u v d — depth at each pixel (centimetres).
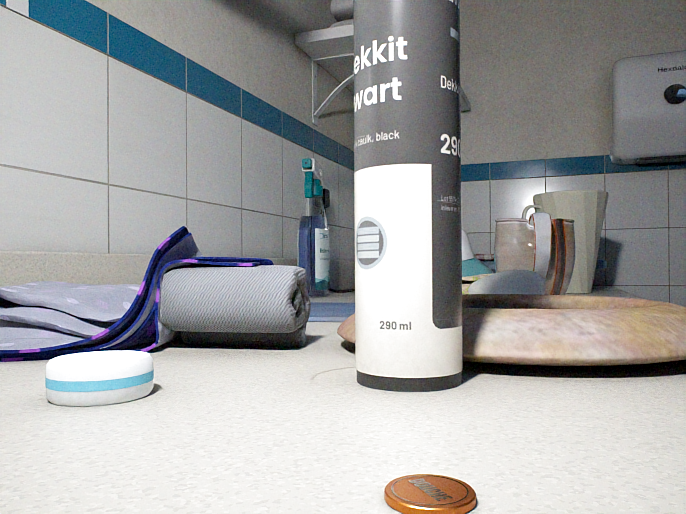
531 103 160.8
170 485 13.9
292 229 112.7
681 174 147.8
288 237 111.0
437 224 24.3
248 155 96.8
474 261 118.2
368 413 20.6
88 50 63.8
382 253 24.4
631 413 20.4
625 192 152.3
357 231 25.8
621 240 152.6
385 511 12.4
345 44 114.9
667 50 149.2
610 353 26.3
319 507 12.6
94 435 18.1
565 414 20.3
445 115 24.5
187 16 81.4
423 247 24.1
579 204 107.0
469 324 29.1
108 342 34.1
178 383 26.2
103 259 63.6
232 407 21.7
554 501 12.8
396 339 24.1
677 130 135.8
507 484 13.8
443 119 24.5
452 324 24.7
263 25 102.6
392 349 24.2
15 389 25.1
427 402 22.3
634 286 151.5
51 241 58.9
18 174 55.3
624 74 138.3
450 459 15.7
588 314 28.8
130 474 14.7
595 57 155.1
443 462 15.4
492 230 164.2
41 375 28.4
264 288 35.0
